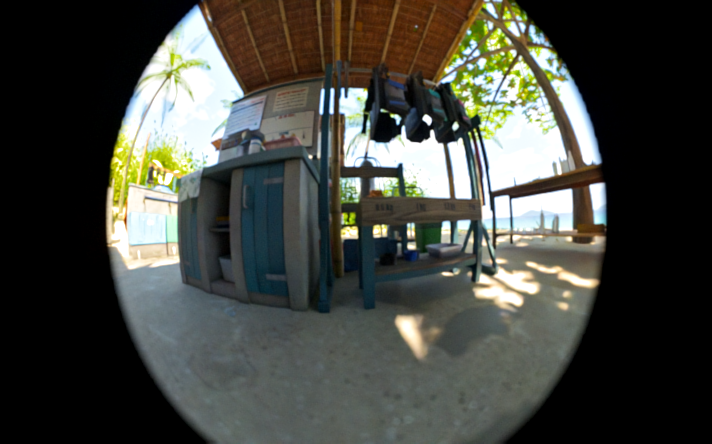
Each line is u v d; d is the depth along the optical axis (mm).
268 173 756
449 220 843
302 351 440
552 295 259
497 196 1568
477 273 855
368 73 1452
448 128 1078
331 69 1049
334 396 260
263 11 433
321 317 701
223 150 1215
